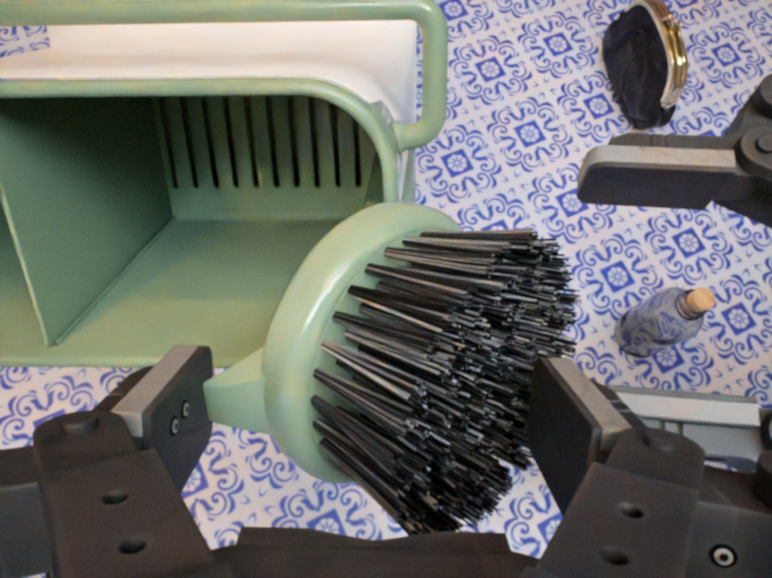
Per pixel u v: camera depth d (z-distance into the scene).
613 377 0.495
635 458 0.089
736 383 0.501
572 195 0.544
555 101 0.574
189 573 0.052
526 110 0.568
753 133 0.167
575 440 0.109
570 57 0.591
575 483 0.108
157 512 0.063
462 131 0.556
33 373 0.462
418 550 0.069
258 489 0.448
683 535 0.063
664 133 0.572
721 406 0.145
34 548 0.087
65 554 0.056
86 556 0.056
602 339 0.504
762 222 0.183
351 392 0.117
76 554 0.056
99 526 0.061
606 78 0.586
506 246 0.119
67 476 0.069
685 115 0.580
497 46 0.589
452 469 0.130
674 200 0.182
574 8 0.610
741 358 0.508
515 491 0.461
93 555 0.056
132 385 0.119
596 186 0.179
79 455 0.083
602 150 0.171
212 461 0.452
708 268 0.532
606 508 0.068
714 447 0.146
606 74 0.588
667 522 0.066
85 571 0.054
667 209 0.547
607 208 0.542
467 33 0.591
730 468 0.479
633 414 0.117
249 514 0.443
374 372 0.113
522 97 0.572
